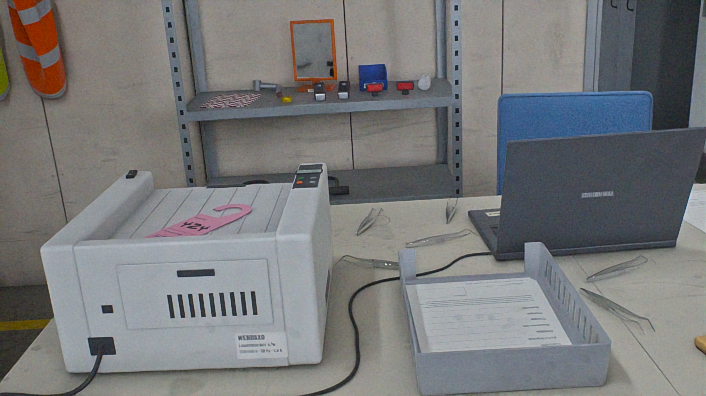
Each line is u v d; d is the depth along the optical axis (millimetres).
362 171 2899
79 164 2943
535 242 1177
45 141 2910
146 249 913
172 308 936
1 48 2786
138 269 919
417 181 2729
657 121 4938
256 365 965
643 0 4670
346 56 2822
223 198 1176
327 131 2910
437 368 877
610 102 1974
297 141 2922
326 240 1141
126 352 964
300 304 933
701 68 3763
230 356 962
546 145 1136
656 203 1222
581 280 1178
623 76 4968
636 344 981
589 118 1992
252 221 1062
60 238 941
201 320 942
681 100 4891
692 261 1223
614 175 1181
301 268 916
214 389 935
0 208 3002
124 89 2843
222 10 2748
